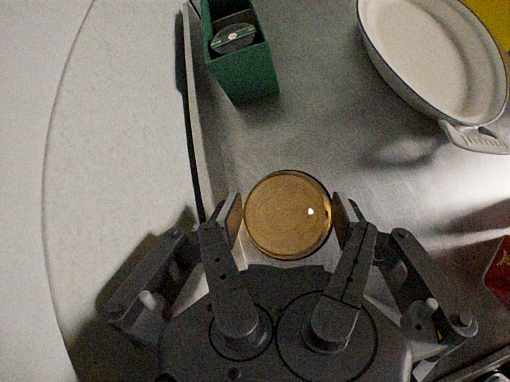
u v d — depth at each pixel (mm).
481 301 139
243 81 193
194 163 204
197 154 186
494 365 102
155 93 153
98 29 86
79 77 76
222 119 239
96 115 89
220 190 200
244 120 232
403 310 66
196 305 61
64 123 68
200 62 230
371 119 195
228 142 234
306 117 213
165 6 191
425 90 174
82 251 69
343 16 212
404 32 183
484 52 132
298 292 63
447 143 169
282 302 60
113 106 103
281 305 59
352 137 199
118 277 84
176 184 162
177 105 191
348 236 98
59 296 52
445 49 166
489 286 132
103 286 74
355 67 203
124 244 95
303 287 65
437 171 171
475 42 139
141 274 72
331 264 193
